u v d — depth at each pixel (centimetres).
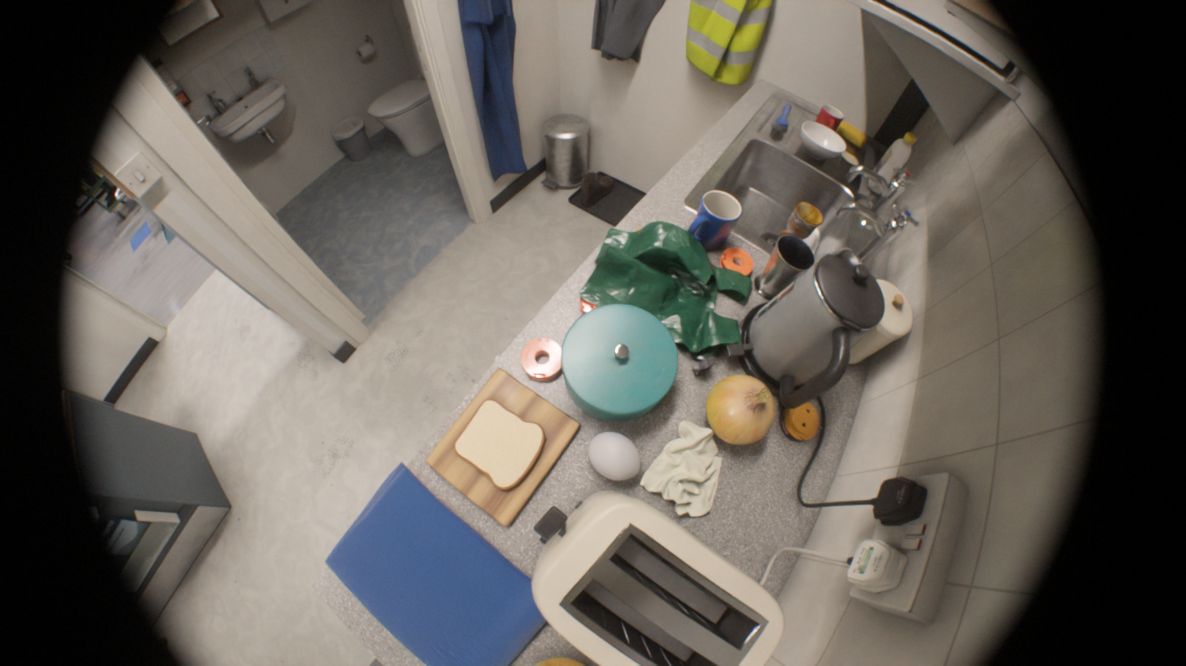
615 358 50.0
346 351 149.2
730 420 46.1
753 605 26.4
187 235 64.8
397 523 45.0
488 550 44.0
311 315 122.5
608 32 114.5
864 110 91.5
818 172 83.0
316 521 119.0
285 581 105.3
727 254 65.7
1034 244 24.7
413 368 151.8
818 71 92.3
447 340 158.0
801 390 42.7
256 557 107.8
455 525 45.4
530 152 187.0
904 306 46.7
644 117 157.3
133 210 224.1
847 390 55.4
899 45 46.8
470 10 91.6
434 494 47.9
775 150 87.1
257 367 148.9
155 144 45.8
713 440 50.6
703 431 49.3
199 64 103.0
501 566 43.1
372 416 141.3
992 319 29.2
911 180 57.8
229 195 71.0
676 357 50.3
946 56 41.4
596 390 48.1
